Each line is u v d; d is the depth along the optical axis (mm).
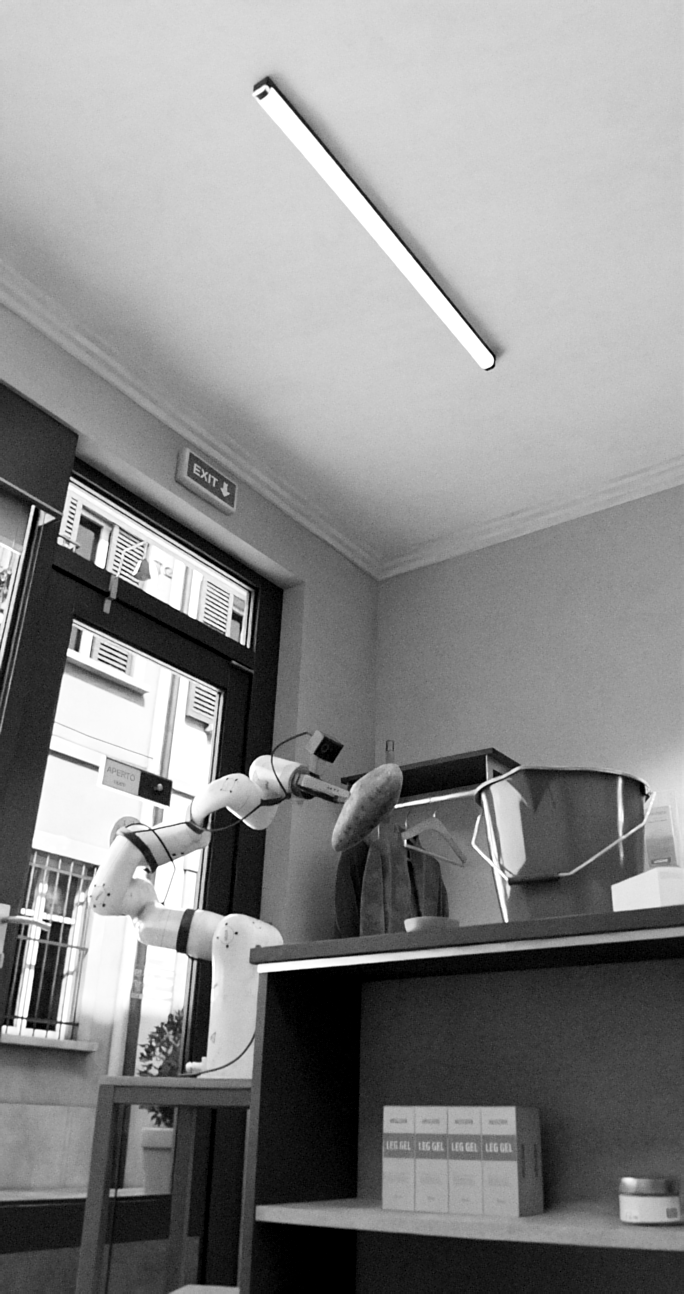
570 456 3956
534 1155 1339
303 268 3106
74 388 3320
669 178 2793
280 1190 1432
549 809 1599
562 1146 1425
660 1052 1403
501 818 1651
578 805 1594
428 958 1473
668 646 3722
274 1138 1451
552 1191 1406
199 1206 3042
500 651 4146
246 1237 1367
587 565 4074
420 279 3069
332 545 4423
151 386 3579
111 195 2868
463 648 4263
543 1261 1372
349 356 3456
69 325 3311
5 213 2925
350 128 2667
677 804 3461
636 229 2956
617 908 1461
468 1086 1541
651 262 3068
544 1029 1511
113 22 2400
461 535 4452
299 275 3132
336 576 4410
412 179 2810
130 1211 2825
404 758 4205
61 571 3245
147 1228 2858
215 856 3509
